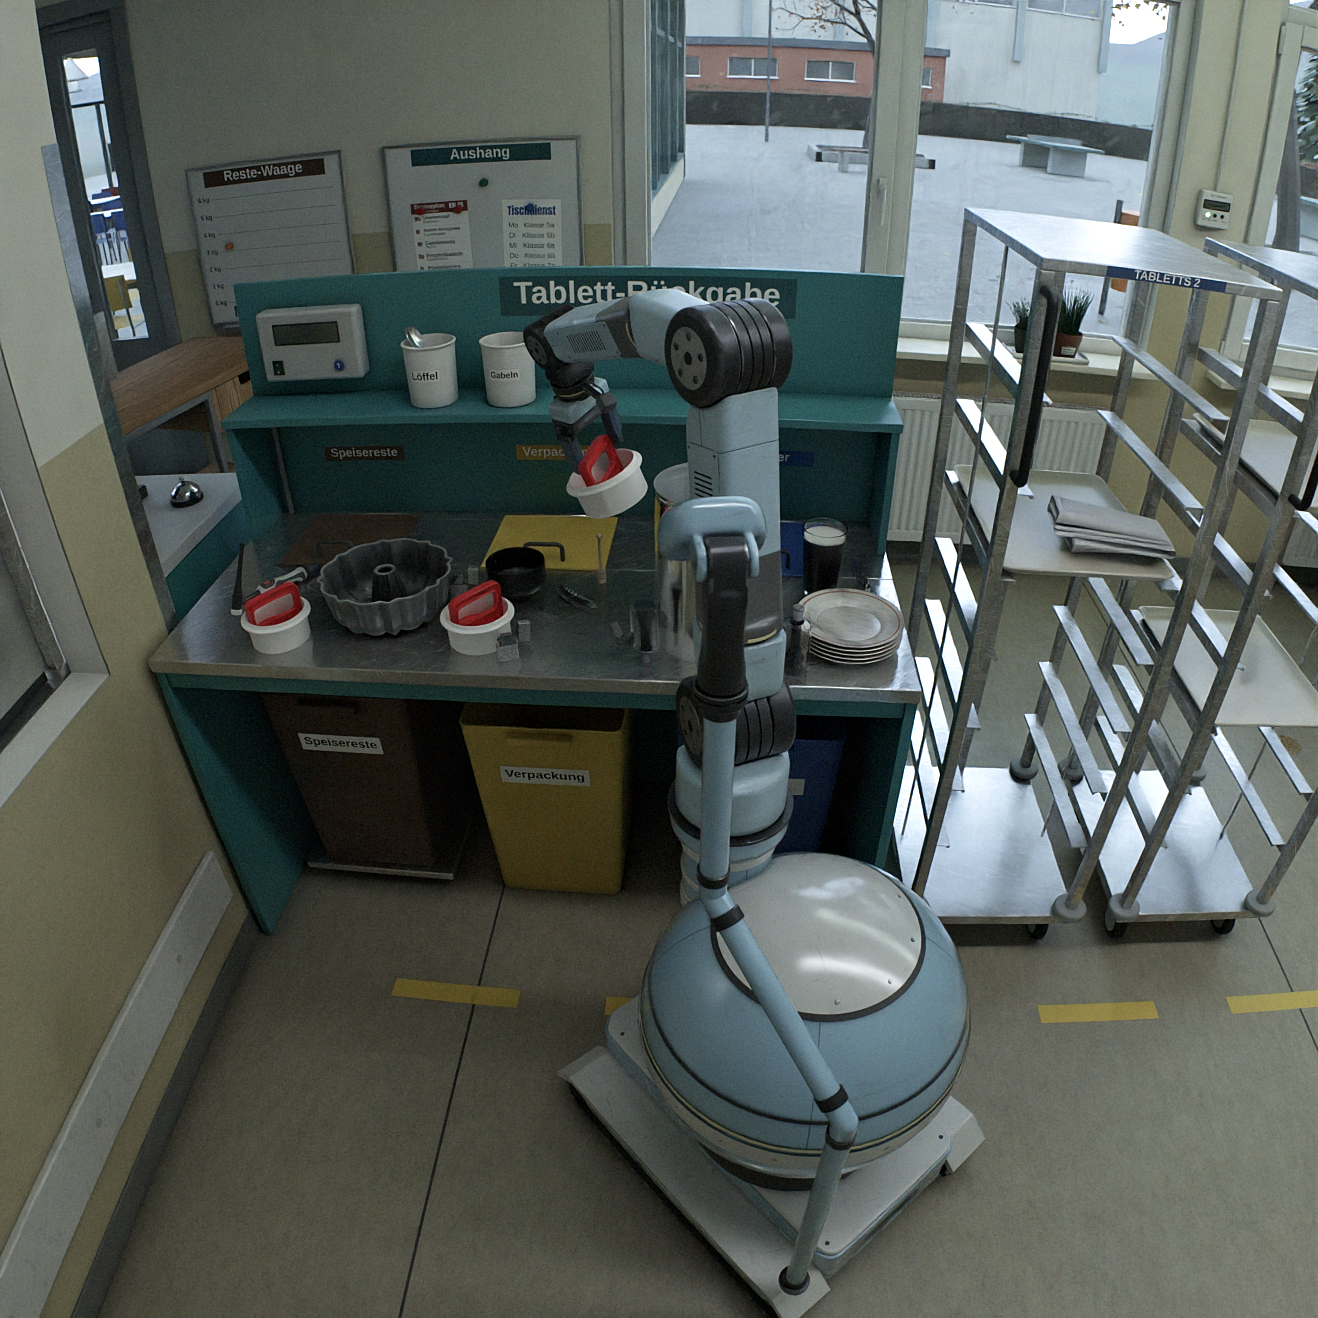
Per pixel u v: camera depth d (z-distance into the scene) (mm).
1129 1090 1792
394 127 2860
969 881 2123
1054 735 2800
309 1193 1613
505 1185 1658
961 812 2316
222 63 2715
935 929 1349
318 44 2687
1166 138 2743
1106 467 1911
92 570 1491
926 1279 1490
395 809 2151
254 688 1692
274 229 3063
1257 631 2033
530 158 2904
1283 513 1412
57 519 1382
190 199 2987
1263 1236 1477
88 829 1492
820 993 1205
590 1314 1449
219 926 1964
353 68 2738
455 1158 1701
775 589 1147
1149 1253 1486
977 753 2734
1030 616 3374
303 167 2929
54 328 1317
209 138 2873
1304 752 2705
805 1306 1374
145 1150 1584
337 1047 1901
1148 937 2137
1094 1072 1837
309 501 2162
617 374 1946
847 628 1668
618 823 2128
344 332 1859
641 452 2049
